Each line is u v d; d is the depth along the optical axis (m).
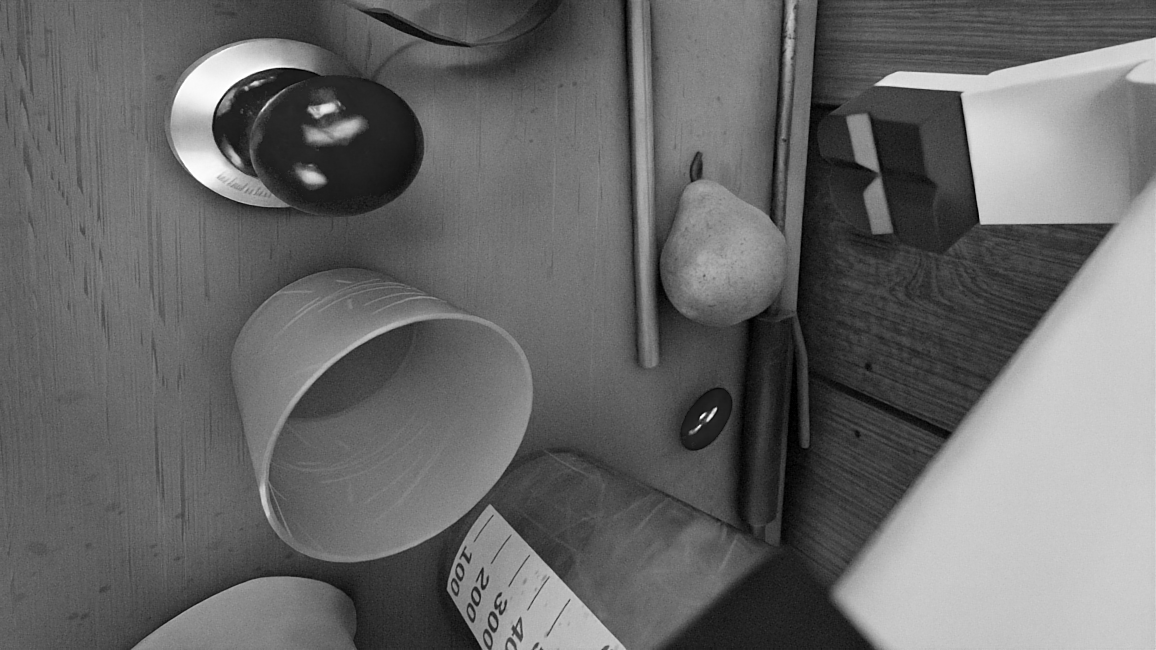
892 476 0.432
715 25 0.373
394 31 0.248
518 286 0.299
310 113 0.161
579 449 0.335
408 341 0.265
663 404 0.376
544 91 0.298
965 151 0.079
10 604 0.190
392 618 0.273
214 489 0.223
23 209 0.183
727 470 0.426
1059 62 0.076
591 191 0.323
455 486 0.287
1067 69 0.073
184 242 0.210
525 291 0.302
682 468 0.394
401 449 0.268
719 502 0.423
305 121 0.160
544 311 0.311
